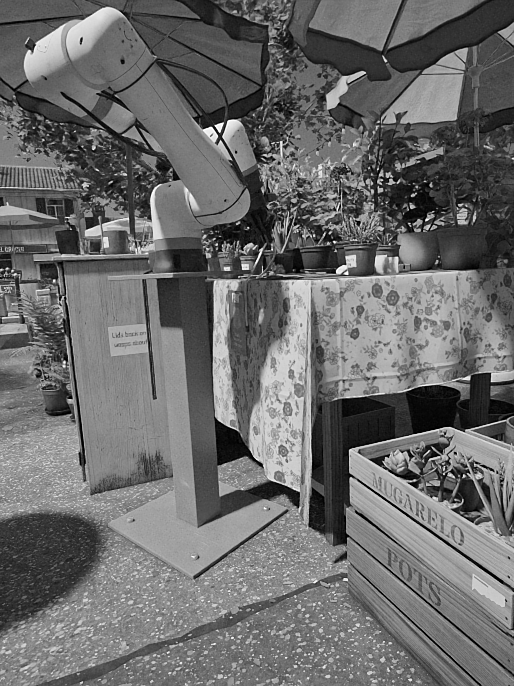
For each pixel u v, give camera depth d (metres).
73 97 0.940
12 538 1.352
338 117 3.155
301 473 1.074
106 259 1.514
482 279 1.233
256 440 1.347
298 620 0.981
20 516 1.478
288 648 0.909
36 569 1.200
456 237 1.288
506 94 3.230
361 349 1.090
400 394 2.649
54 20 2.718
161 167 3.961
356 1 1.435
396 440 1.047
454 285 1.193
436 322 1.163
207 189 1.054
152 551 1.236
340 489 1.218
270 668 0.866
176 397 1.306
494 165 1.300
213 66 3.178
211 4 2.270
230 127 1.177
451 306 1.186
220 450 1.945
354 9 1.459
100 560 1.225
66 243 1.628
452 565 0.741
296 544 1.252
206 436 1.339
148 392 1.635
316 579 1.107
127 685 0.827
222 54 2.958
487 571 0.753
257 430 1.336
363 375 1.099
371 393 1.114
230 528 1.325
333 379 1.075
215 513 1.391
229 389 1.619
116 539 1.320
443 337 1.166
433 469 0.837
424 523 0.795
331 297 1.049
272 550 1.231
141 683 0.848
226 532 1.306
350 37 1.552
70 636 0.968
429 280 1.160
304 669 0.860
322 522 1.353
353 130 1.666
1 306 8.914
